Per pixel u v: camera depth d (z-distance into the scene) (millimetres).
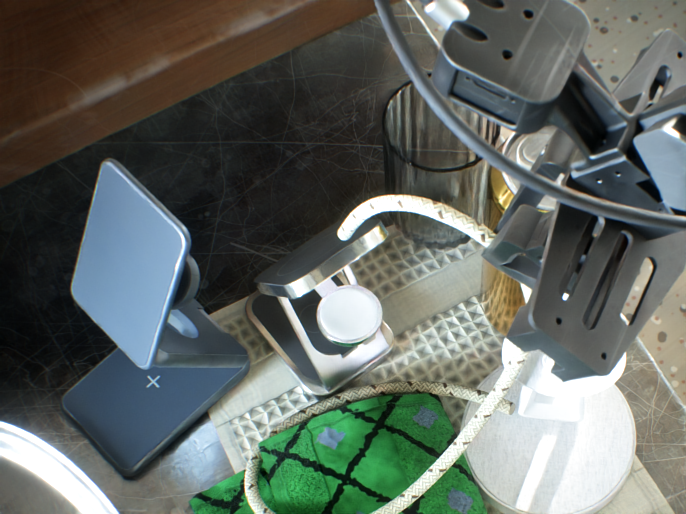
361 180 950
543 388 792
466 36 554
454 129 484
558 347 591
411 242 931
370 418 858
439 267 925
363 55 987
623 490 871
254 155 956
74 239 931
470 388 874
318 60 985
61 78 764
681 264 626
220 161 954
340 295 830
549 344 593
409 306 914
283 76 980
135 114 793
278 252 929
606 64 2063
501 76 549
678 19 2096
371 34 994
